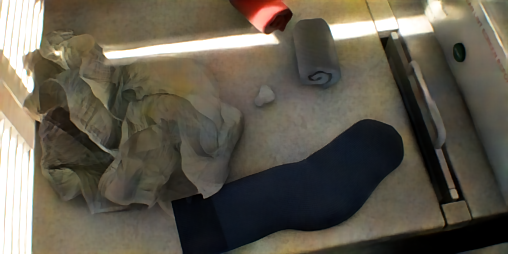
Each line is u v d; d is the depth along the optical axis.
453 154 0.653
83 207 0.624
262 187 0.621
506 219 0.644
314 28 0.689
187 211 0.606
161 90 0.683
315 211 0.605
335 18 0.768
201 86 0.642
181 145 0.610
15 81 0.814
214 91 0.649
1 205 0.725
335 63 0.669
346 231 0.605
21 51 0.895
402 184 0.633
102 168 0.639
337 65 0.675
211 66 0.727
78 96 0.609
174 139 0.654
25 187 0.820
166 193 0.612
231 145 0.635
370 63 0.726
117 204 0.595
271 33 0.755
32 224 0.614
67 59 0.653
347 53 0.735
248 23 0.765
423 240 0.653
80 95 0.611
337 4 0.782
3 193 0.729
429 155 0.678
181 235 0.592
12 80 0.801
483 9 0.594
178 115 0.603
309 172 0.629
